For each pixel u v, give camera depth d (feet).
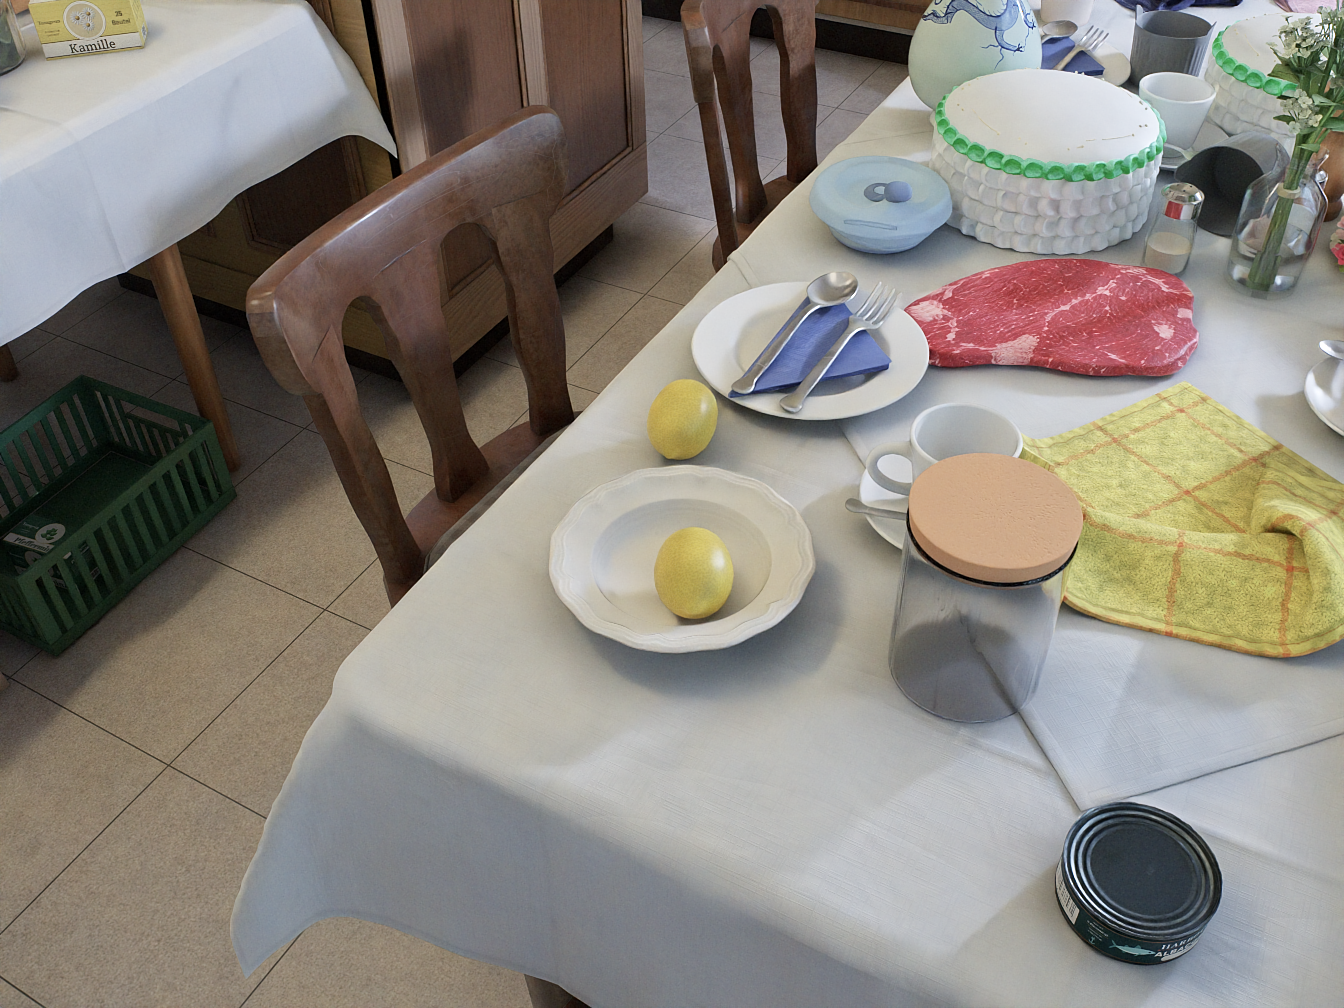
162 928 4.949
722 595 2.707
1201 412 3.324
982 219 3.976
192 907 5.019
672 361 3.566
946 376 3.482
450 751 2.576
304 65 5.832
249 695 5.847
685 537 2.740
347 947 4.881
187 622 6.204
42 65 5.314
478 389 7.605
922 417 2.942
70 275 5.055
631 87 8.079
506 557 2.985
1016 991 2.150
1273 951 2.189
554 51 7.214
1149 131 3.882
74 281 5.083
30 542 6.256
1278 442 3.224
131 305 8.405
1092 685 2.652
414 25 6.070
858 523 3.048
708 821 2.424
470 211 4.276
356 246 3.912
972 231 4.042
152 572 6.474
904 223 3.817
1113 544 2.896
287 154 5.879
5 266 4.743
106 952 4.871
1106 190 3.821
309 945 4.889
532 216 4.429
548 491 3.158
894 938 2.233
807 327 3.530
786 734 2.576
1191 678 2.659
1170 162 4.354
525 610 2.853
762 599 2.735
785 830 2.405
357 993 4.737
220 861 5.179
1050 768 2.496
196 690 5.874
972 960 2.196
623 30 7.791
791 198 4.264
